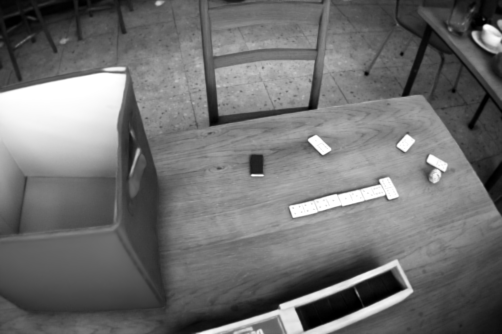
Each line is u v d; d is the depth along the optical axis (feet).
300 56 3.745
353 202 2.327
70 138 1.963
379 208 2.330
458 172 2.528
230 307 1.921
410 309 1.906
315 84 3.958
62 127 1.895
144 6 8.551
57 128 1.892
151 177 2.127
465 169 2.548
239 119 4.114
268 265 2.082
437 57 7.667
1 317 1.733
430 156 2.579
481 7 3.753
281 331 1.702
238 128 2.713
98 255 1.290
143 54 7.254
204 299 1.943
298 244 2.168
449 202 2.364
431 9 4.146
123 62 7.094
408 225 2.253
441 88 6.962
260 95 6.540
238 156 2.556
